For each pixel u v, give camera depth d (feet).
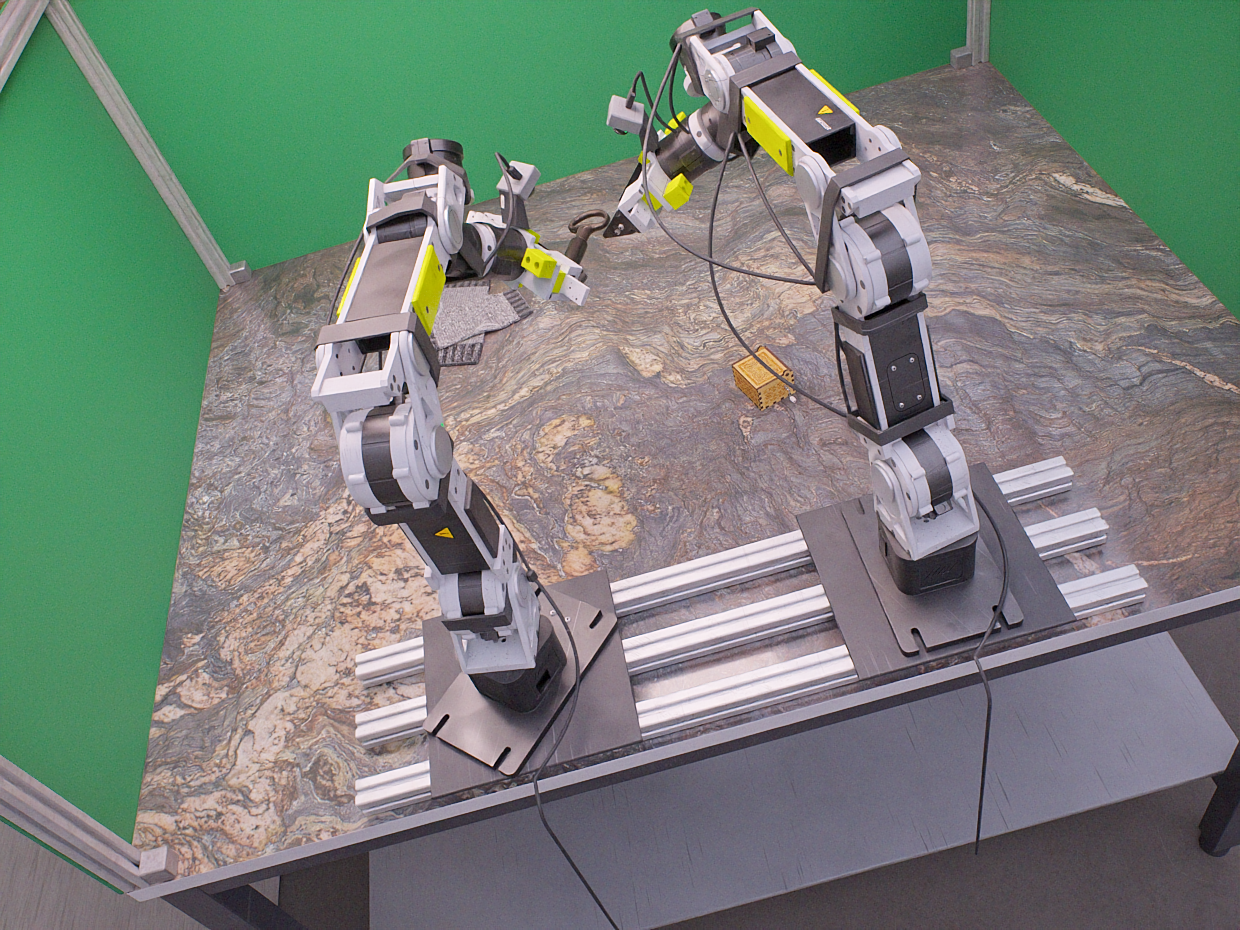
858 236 2.874
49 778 3.420
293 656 4.184
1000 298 4.666
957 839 5.211
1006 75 5.801
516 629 3.536
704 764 5.776
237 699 4.101
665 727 3.570
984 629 3.430
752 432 4.452
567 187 6.059
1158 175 4.558
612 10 5.485
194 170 5.699
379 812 3.625
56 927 4.571
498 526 3.275
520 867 5.611
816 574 3.900
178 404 5.164
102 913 4.902
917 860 5.973
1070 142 5.280
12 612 3.474
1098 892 5.651
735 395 4.622
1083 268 4.678
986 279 4.768
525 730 3.553
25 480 3.751
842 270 2.920
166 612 4.476
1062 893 5.688
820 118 2.973
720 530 4.137
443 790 3.506
